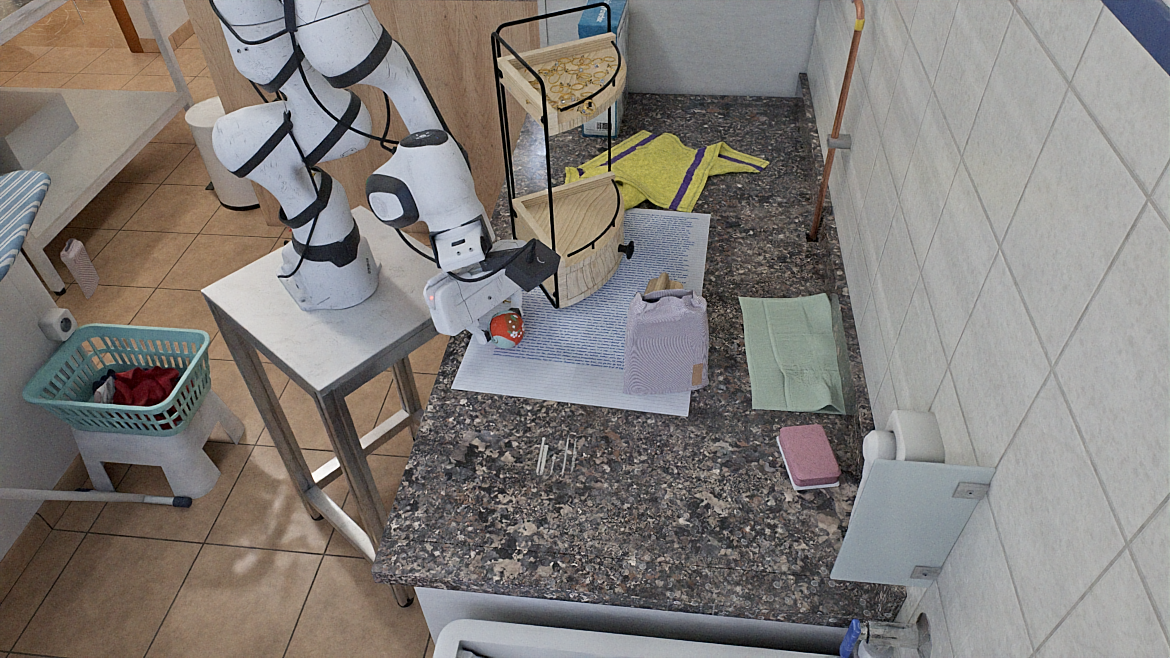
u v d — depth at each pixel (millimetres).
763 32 1743
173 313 2725
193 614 1919
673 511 1033
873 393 1066
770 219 1492
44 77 4102
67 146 3116
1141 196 485
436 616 1089
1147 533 459
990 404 687
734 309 1313
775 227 1473
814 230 1431
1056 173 595
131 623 1907
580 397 1181
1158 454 453
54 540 2082
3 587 1958
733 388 1186
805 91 1727
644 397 1177
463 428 1145
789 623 986
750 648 960
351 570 1993
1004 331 668
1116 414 497
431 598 1053
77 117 3288
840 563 792
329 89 1274
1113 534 493
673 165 1615
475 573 977
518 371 1224
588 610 1025
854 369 1124
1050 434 579
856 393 1092
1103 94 536
